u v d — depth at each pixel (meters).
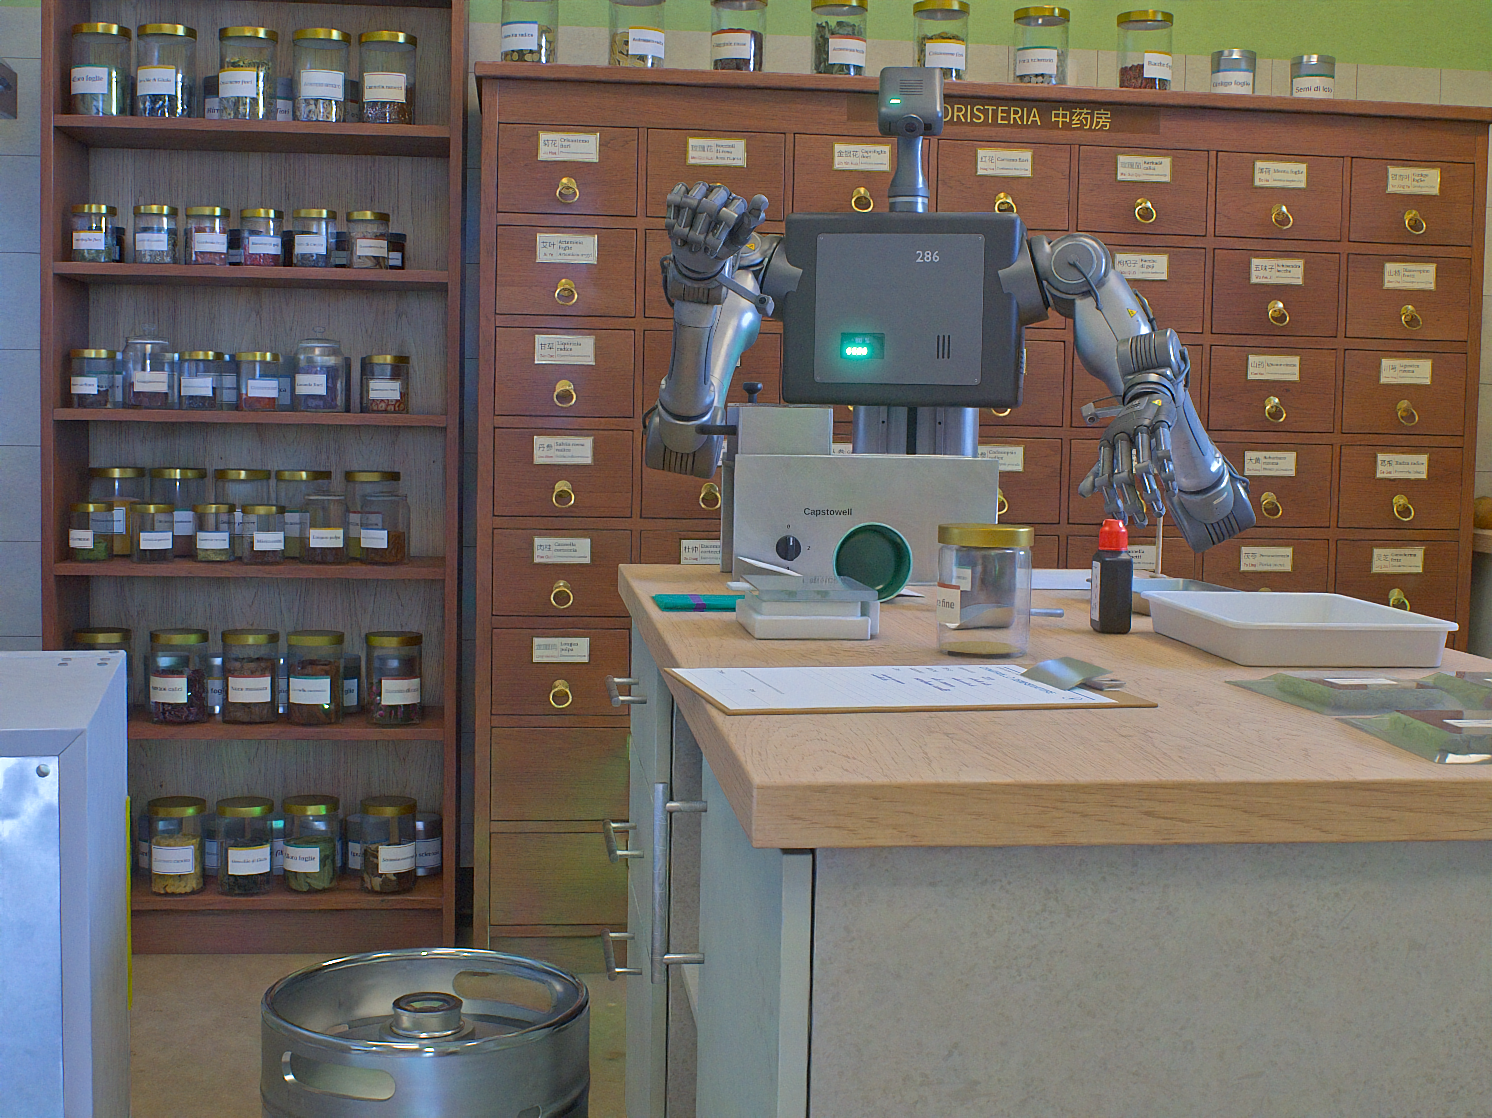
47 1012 1.355
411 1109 1.539
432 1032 1.653
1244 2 4.131
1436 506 3.785
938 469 2.401
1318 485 3.753
